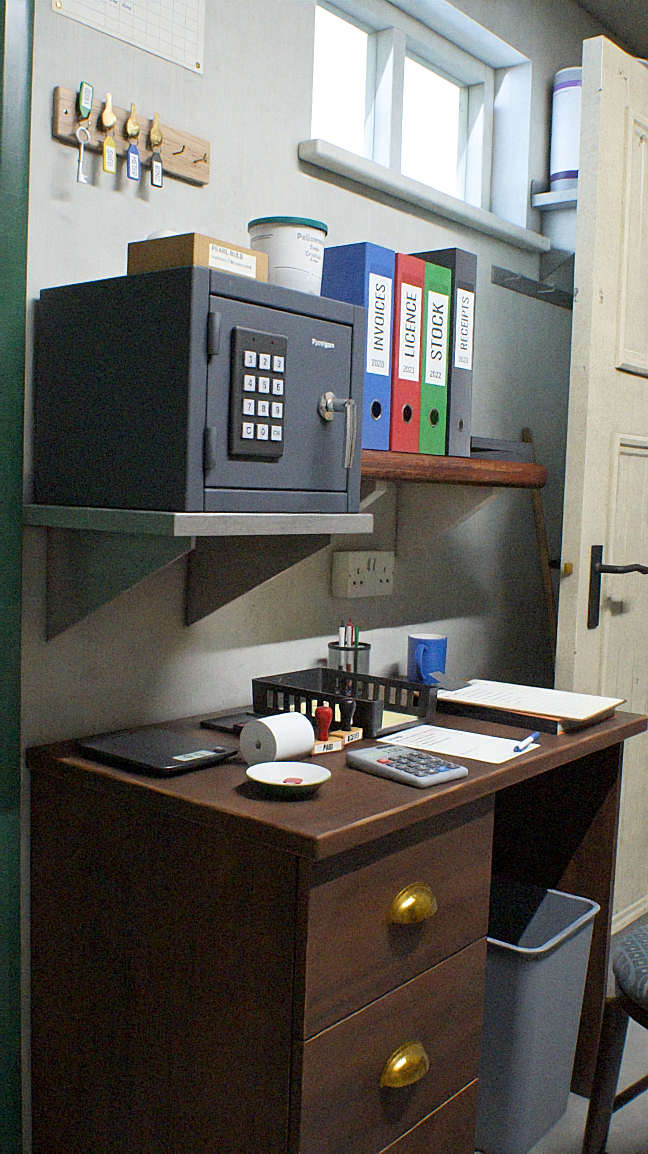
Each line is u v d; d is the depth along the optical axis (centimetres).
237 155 175.7
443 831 141.7
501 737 168.8
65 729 157.5
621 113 201.3
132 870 139.3
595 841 194.5
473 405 239.1
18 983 151.5
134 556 140.3
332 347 148.6
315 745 152.3
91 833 144.5
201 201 170.3
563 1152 180.3
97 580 145.4
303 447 145.4
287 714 148.8
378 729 165.8
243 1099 128.0
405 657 225.7
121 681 165.3
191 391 128.3
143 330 132.8
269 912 123.8
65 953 149.6
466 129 255.3
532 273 255.6
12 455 144.3
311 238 147.9
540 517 254.8
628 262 205.6
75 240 151.9
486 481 194.3
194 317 127.6
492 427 246.3
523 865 204.3
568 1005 185.1
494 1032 176.0
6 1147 151.8
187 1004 133.6
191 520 128.9
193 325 127.6
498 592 254.3
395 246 211.8
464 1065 151.6
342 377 150.8
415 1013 140.0
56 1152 153.6
